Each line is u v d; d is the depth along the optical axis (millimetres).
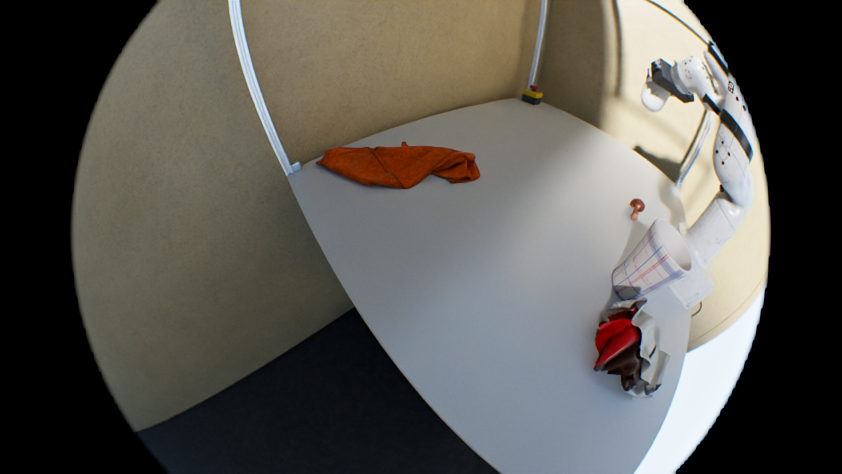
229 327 564
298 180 380
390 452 643
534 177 374
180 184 262
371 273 249
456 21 433
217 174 325
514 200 330
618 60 480
